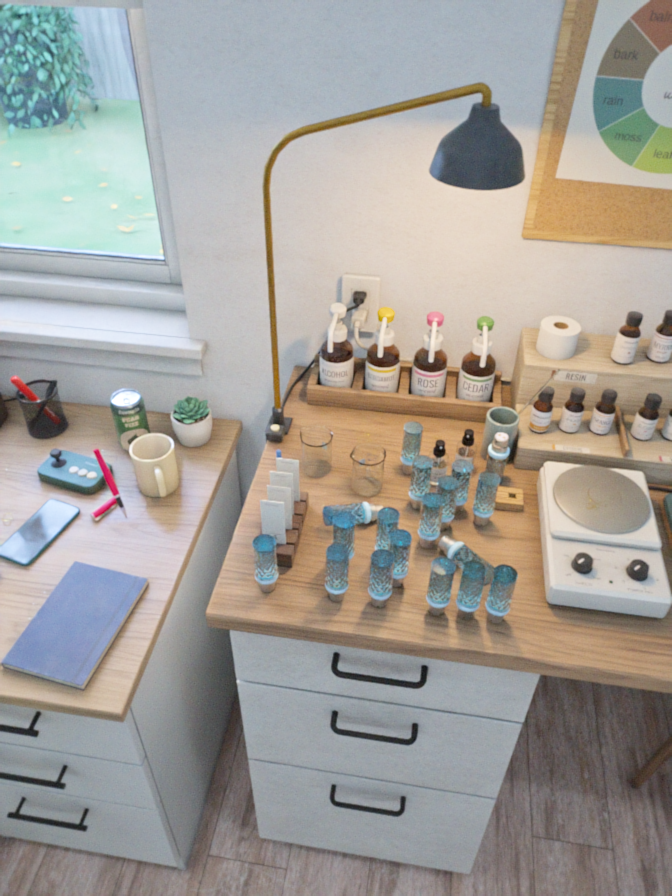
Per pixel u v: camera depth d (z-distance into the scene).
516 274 1.272
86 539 1.304
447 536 1.071
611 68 1.034
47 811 1.411
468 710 1.086
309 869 1.566
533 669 0.950
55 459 1.416
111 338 1.467
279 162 1.211
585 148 1.108
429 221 1.235
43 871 1.558
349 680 1.085
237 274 1.360
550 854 1.593
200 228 1.312
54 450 1.406
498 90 1.088
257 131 1.184
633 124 1.076
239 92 1.149
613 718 1.840
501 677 1.018
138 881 1.545
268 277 1.106
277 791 1.374
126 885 1.539
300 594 1.016
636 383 1.215
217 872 1.560
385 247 1.278
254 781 1.362
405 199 1.217
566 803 1.677
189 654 1.407
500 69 1.069
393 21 1.051
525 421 1.239
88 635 1.132
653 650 0.951
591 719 1.837
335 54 1.091
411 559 1.066
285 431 1.282
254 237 1.306
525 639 0.962
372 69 1.097
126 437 1.455
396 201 1.222
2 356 1.584
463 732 1.129
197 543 1.378
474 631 0.971
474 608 0.961
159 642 1.220
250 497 1.163
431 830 1.377
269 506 1.004
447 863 1.465
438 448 1.138
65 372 1.585
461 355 1.397
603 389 1.232
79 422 1.561
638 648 0.953
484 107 0.835
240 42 1.102
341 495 1.168
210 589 1.509
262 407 1.560
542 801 1.680
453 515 1.090
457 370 1.349
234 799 1.678
